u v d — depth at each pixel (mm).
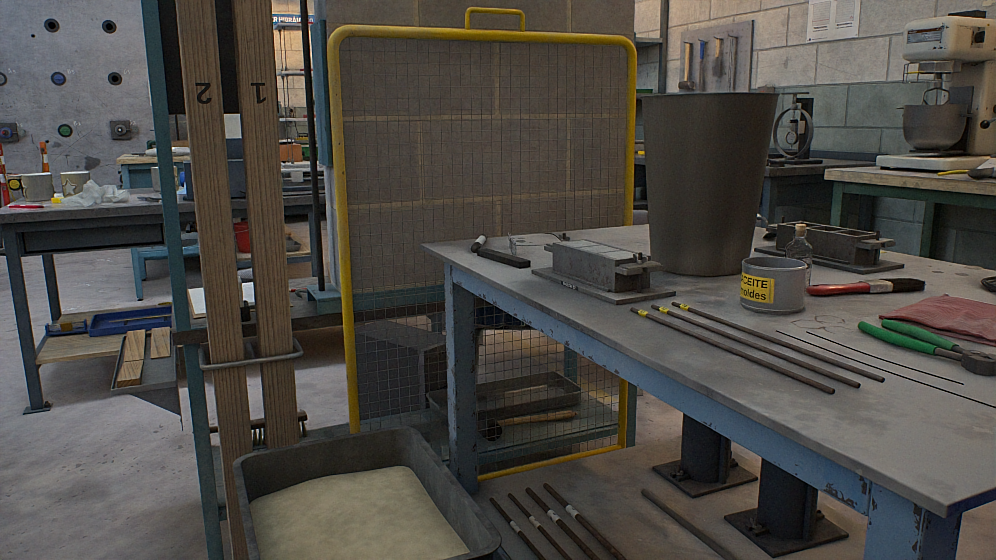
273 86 1379
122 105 7156
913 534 559
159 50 1423
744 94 1082
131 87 7158
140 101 7215
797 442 611
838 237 1252
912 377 727
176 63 1466
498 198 1796
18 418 2619
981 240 2824
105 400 2785
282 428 1572
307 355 3298
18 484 2136
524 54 1695
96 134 7111
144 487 2117
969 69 2547
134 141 7263
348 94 1596
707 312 978
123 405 2735
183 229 7188
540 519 1502
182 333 1545
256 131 1388
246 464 1436
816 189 3121
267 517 1374
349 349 1648
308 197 2917
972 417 628
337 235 1663
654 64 4633
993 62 2495
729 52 3932
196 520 1940
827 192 3152
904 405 657
